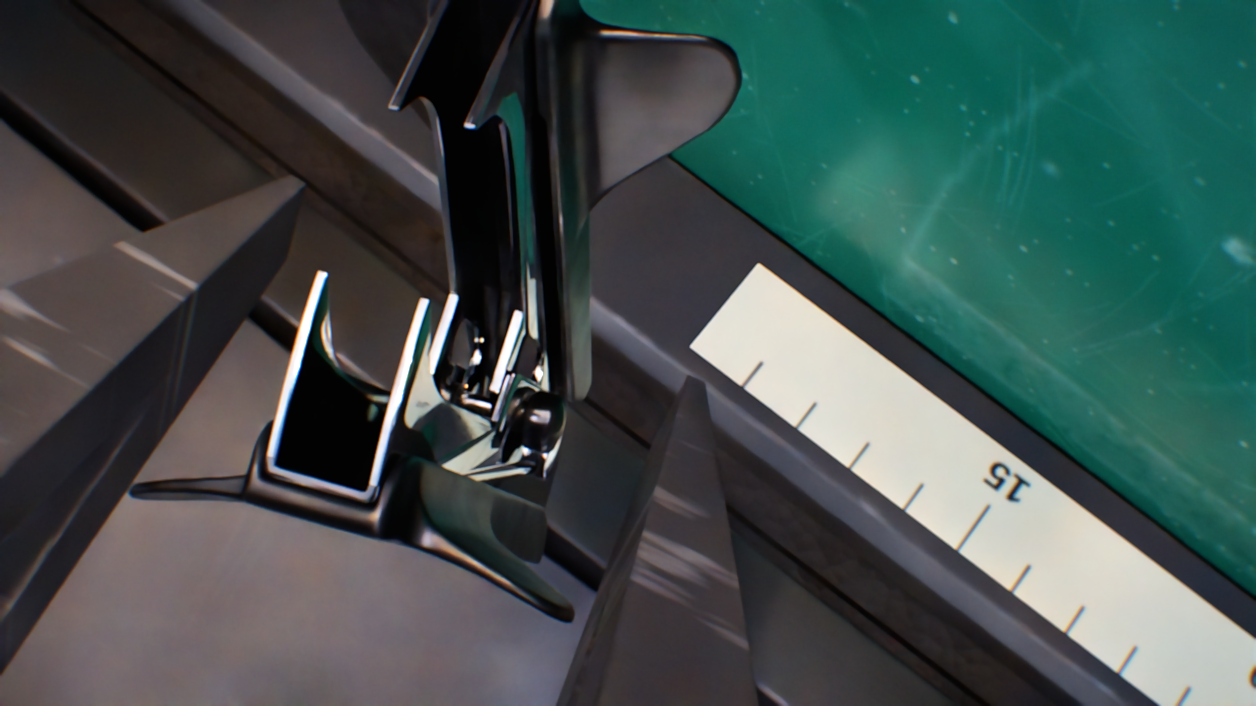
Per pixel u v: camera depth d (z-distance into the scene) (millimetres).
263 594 314
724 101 180
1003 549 328
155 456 320
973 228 309
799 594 321
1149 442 320
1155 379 307
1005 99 283
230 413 324
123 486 180
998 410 338
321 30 346
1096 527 332
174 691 306
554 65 170
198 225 174
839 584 339
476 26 174
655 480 173
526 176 177
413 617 316
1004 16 270
